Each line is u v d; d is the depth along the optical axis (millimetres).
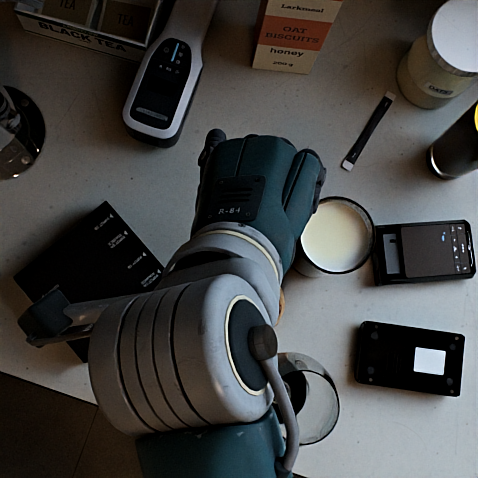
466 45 674
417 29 803
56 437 1575
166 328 284
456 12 679
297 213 395
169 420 292
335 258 642
